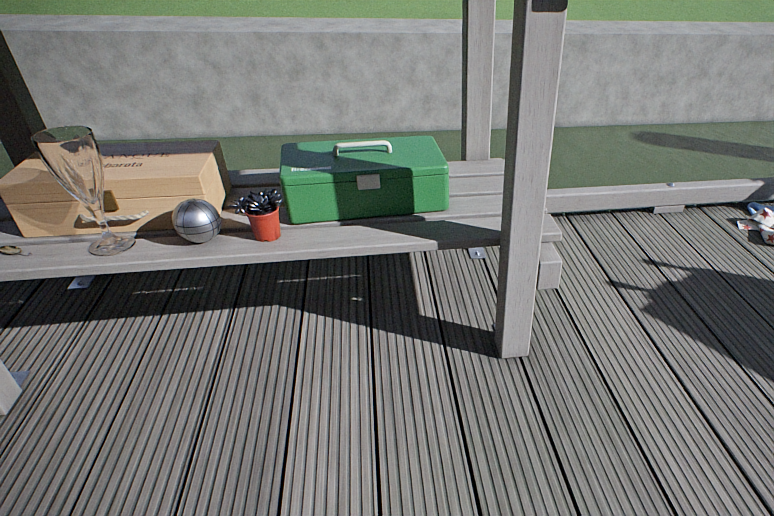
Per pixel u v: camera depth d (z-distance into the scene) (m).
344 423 0.901
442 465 0.841
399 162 0.967
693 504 0.803
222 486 0.795
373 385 0.986
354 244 0.908
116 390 0.939
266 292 1.191
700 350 1.092
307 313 1.137
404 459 0.847
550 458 0.860
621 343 1.100
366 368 1.010
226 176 1.037
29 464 0.811
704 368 1.049
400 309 1.162
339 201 0.948
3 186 0.827
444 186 0.987
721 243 1.459
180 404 0.919
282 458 0.839
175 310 1.126
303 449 0.854
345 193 0.942
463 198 1.069
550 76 0.735
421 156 0.995
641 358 1.065
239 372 0.987
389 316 1.140
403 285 1.236
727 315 1.193
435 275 1.275
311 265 1.287
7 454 0.823
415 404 0.942
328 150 1.000
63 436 0.855
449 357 1.044
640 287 1.269
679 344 1.105
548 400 0.963
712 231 1.514
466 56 1.099
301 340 1.066
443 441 0.879
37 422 0.875
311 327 1.100
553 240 0.979
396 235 0.938
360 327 1.107
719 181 1.602
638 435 0.906
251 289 1.198
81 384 0.947
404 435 0.886
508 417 0.927
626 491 0.817
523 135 0.778
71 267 0.821
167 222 0.914
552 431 0.906
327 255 0.900
